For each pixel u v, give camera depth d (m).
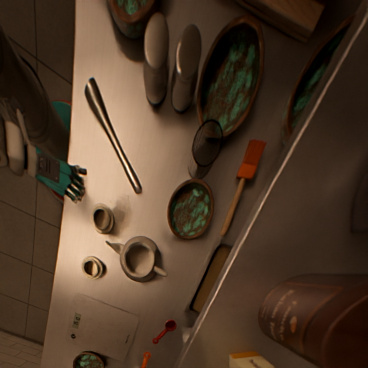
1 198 1.432
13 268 1.602
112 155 0.603
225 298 0.328
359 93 0.247
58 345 0.855
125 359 0.861
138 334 0.811
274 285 0.317
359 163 0.264
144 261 0.696
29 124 0.862
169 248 0.681
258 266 0.307
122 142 0.592
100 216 0.658
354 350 0.210
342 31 0.501
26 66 0.842
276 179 0.270
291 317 0.254
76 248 0.701
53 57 1.196
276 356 0.363
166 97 0.559
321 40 0.528
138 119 0.575
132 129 0.582
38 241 1.513
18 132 0.422
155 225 0.658
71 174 0.471
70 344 0.850
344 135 0.256
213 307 0.335
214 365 0.378
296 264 0.304
